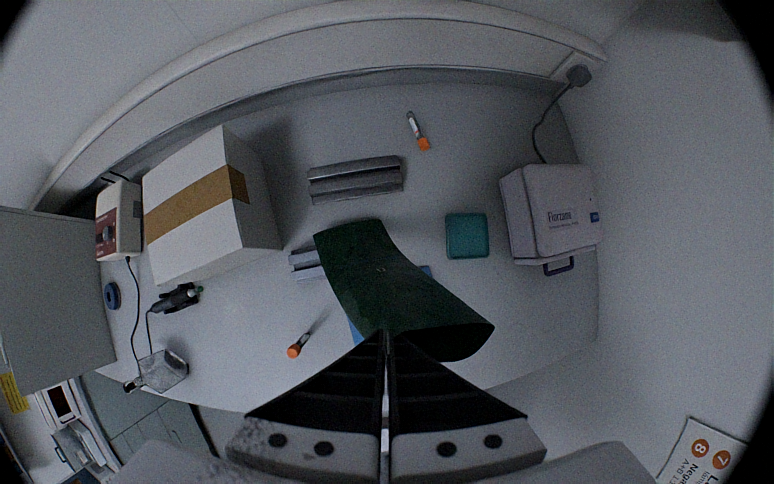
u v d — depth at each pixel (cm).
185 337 36.7
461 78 37.5
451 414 5.7
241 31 19.5
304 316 37.1
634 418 19.9
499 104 39.2
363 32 22.4
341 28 21.2
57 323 18.8
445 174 38.4
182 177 25.1
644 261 24.9
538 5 17.8
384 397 36.4
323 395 6.0
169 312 34.5
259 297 37.3
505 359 36.8
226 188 25.0
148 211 24.9
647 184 22.3
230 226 24.8
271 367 36.6
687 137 11.3
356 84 37.6
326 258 27.7
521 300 37.3
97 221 30.2
